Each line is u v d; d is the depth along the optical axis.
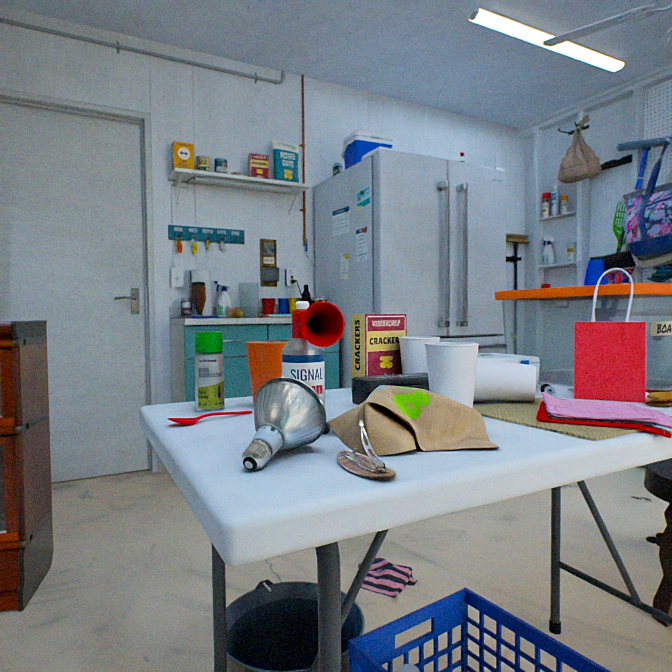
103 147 2.781
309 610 1.226
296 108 3.233
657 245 2.807
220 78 2.998
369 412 0.583
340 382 3.009
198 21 2.630
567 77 3.294
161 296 2.873
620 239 3.345
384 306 2.598
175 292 2.908
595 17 2.628
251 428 0.736
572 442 0.638
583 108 3.631
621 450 0.648
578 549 1.900
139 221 2.879
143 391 2.914
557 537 1.391
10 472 1.555
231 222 3.053
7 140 2.570
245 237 3.097
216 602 0.942
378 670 0.878
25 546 1.560
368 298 2.699
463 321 2.768
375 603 1.557
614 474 2.780
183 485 0.557
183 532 2.085
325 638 0.520
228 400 0.985
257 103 3.110
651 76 3.202
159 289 2.866
